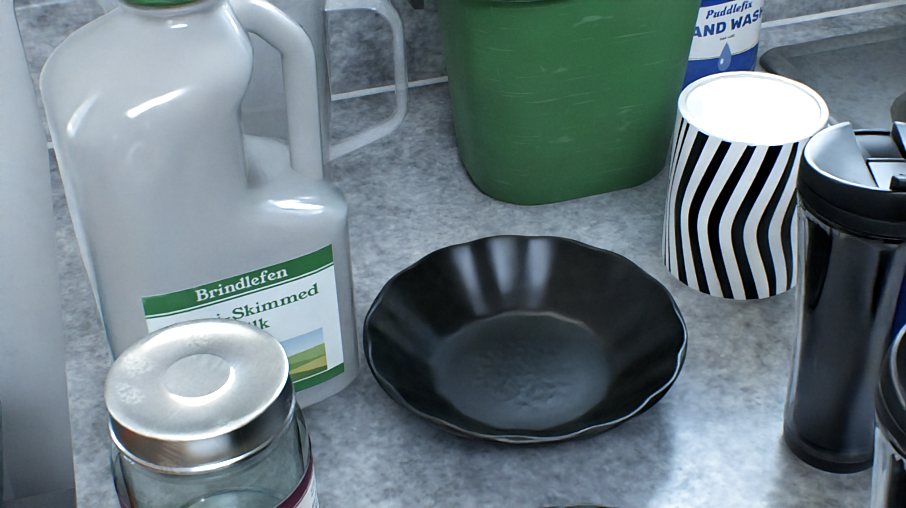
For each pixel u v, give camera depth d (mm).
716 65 806
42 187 831
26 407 927
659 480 551
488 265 638
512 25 644
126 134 477
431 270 628
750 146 599
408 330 605
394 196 738
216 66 488
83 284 676
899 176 452
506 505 542
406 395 553
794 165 608
